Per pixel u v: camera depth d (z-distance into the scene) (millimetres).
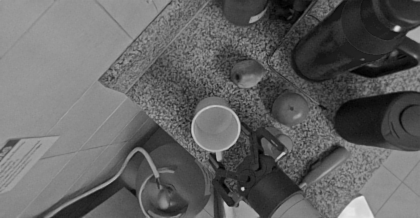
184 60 574
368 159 557
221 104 413
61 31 312
